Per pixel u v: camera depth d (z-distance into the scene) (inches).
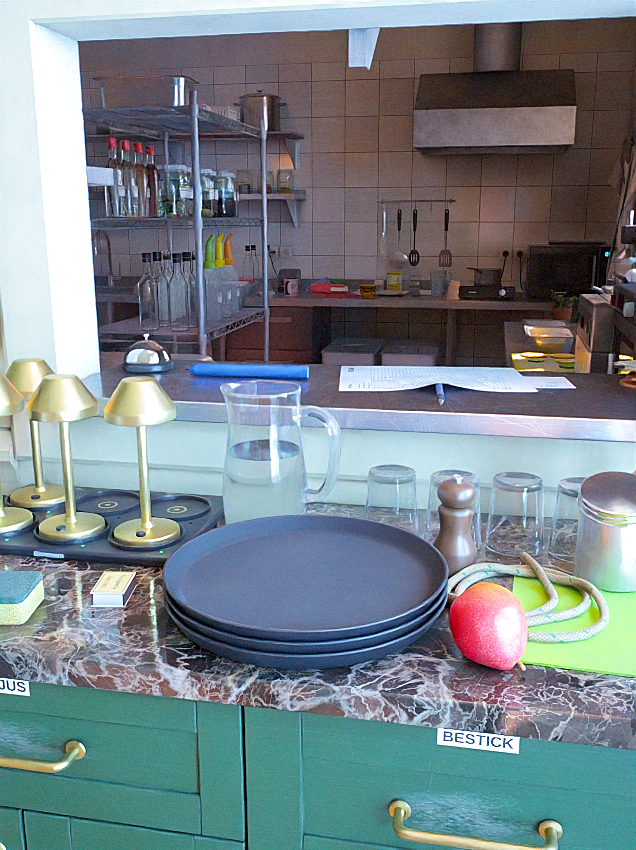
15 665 32.51
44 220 48.69
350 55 48.39
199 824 33.59
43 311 50.04
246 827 33.55
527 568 39.09
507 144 166.41
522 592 37.31
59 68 49.11
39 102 47.23
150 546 40.84
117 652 32.47
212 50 195.59
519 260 193.18
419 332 201.69
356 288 201.49
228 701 30.99
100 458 51.32
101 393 48.88
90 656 32.18
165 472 51.24
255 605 33.81
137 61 199.61
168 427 50.23
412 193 194.27
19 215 48.75
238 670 31.17
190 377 53.67
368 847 32.26
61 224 50.17
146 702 32.67
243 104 186.99
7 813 35.42
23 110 47.30
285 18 45.21
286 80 193.75
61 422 40.47
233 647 31.02
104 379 53.07
